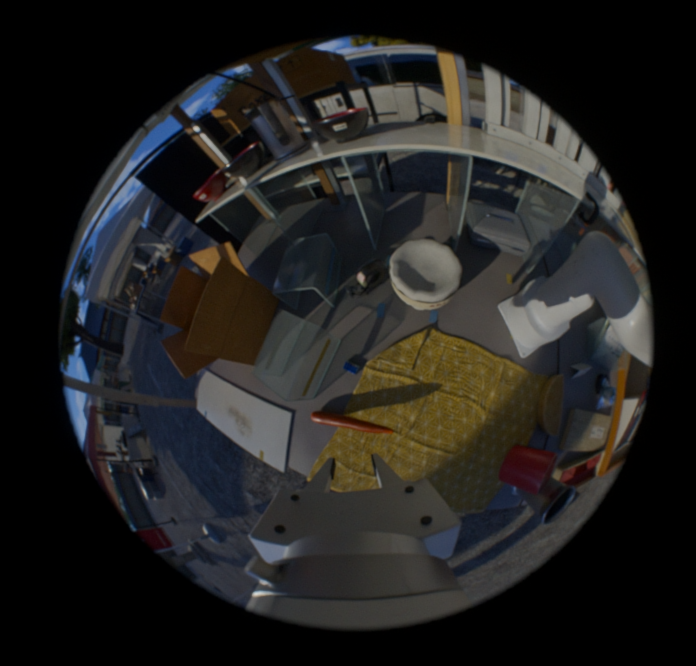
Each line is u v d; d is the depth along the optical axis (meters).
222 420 0.431
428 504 0.064
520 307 0.248
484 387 0.286
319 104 0.678
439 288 0.264
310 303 0.444
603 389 0.125
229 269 0.299
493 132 0.122
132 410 2.834
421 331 0.354
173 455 1.396
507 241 0.295
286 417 0.378
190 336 0.244
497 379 0.280
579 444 0.133
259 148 0.220
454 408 0.297
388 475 0.121
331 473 0.137
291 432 0.371
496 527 0.449
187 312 0.435
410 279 0.287
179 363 0.280
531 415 0.234
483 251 0.355
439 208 0.422
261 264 0.551
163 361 1.925
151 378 2.098
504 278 0.325
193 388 1.463
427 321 0.356
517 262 0.321
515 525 0.382
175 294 0.386
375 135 0.184
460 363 0.315
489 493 0.211
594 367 0.176
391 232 0.438
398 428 0.316
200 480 1.152
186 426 1.401
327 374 0.384
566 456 0.152
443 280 0.271
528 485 0.124
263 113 0.111
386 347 0.366
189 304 0.437
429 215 0.423
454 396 0.303
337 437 0.341
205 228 0.485
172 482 1.311
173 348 0.326
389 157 1.604
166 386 1.727
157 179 0.183
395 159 1.551
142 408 2.221
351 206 0.511
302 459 0.346
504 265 0.331
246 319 0.383
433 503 0.064
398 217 0.448
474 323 0.326
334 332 0.405
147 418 1.987
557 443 0.182
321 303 0.435
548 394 0.211
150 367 2.228
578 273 0.098
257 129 0.157
